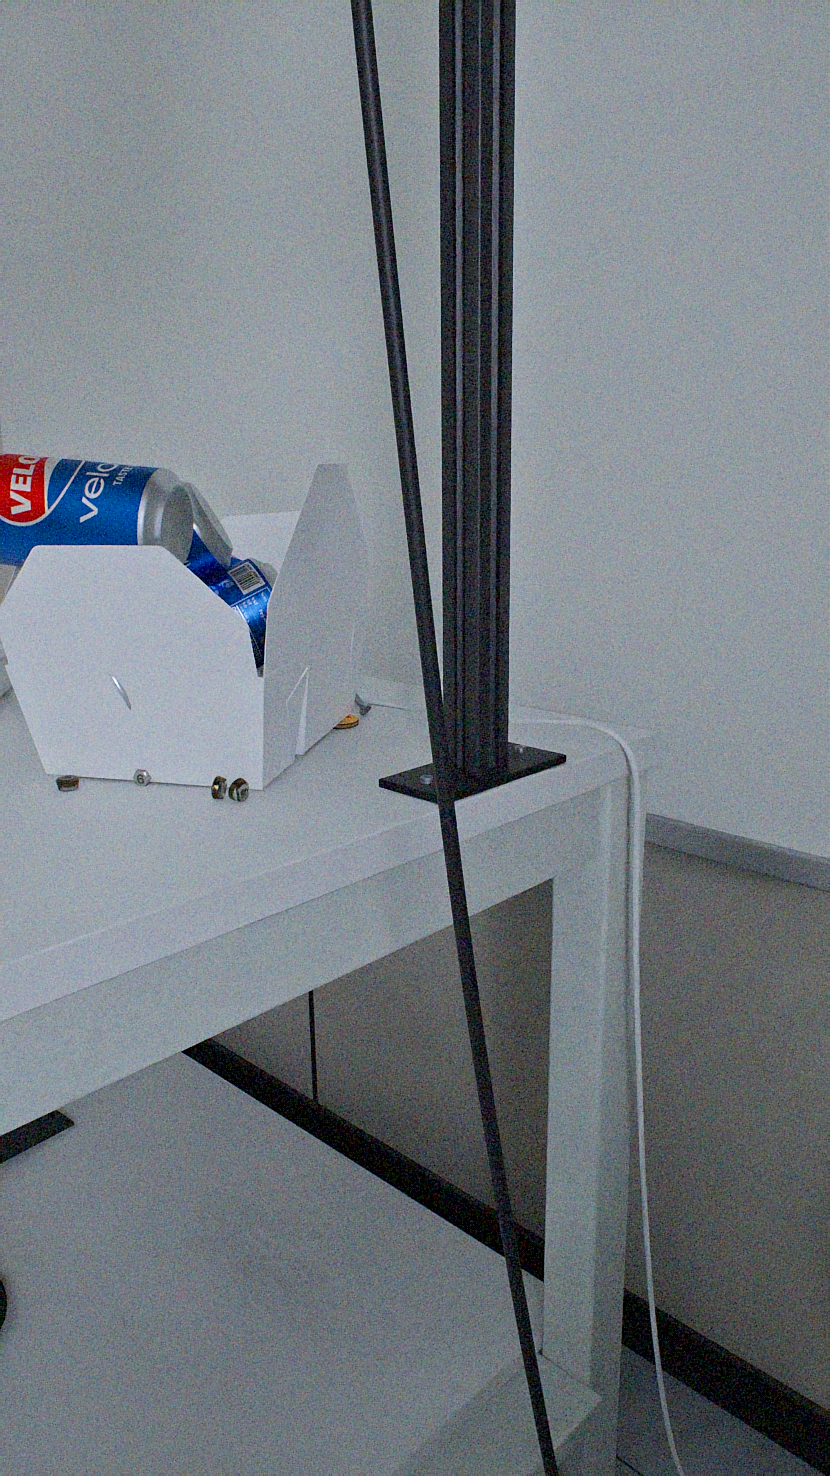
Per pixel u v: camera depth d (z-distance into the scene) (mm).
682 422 840
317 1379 882
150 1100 1264
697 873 1009
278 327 1138
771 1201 1025
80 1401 864
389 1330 930
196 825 600
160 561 591
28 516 596
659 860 1036
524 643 992
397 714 844
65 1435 835
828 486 770
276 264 1121
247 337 1176
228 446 1237
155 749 661
